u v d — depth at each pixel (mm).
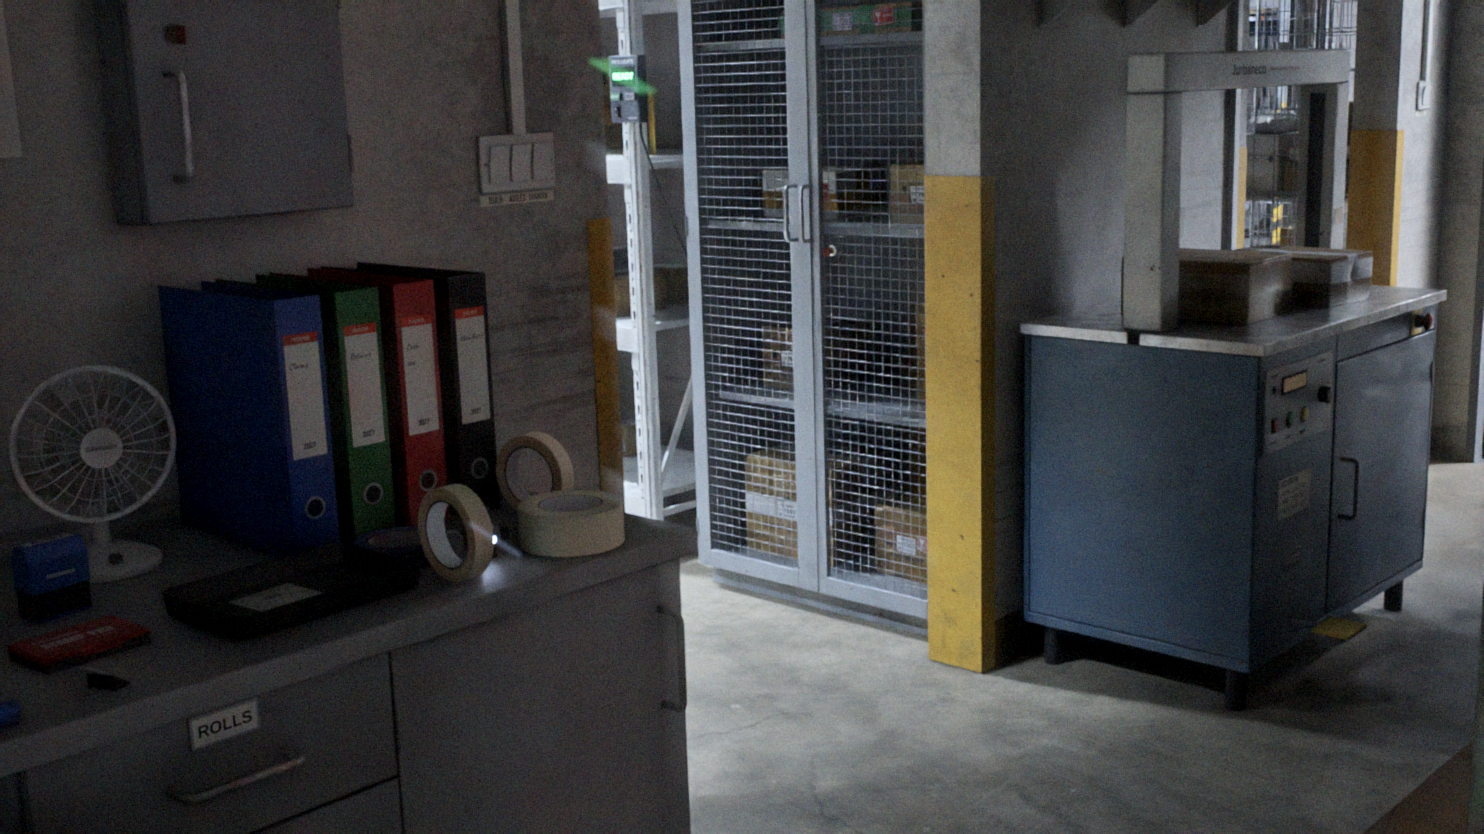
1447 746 3170
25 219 1977
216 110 2048
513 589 1850
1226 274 3408
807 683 3611
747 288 4047
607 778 2038
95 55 2016
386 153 2341
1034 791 3032
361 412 2008
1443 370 5392
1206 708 3397
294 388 1935
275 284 2165
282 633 1709
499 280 2517
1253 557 3260
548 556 1957
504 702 1900
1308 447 3390
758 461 4291
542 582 1880
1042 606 3629
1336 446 3491
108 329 2069
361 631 1707
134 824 1575
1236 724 3309
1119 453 3427
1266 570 3311
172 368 2108
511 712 1909
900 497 4155
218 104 2049
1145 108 3273
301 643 1676
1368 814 2895
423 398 2073
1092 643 3803
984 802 2993
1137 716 3367
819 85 3783
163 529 2138
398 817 1807
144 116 1980
